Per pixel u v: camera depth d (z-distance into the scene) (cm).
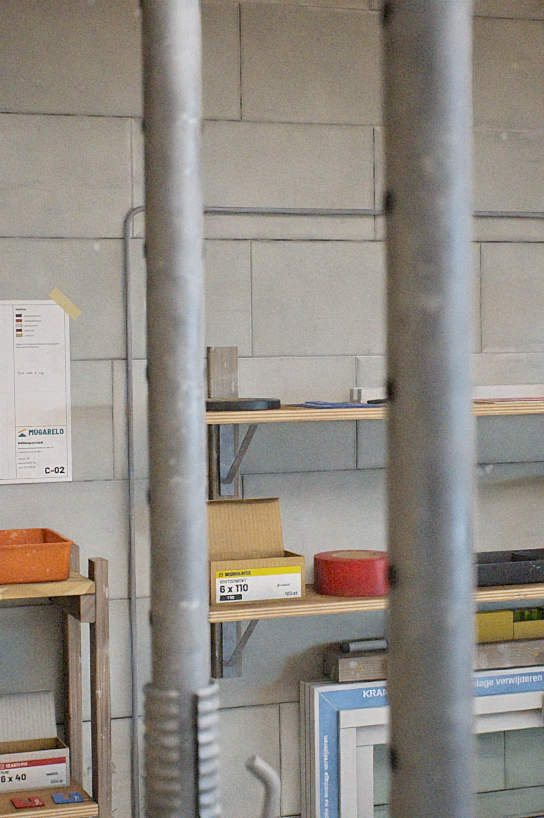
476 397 284.8
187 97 130.1
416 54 85.4
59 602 259.2
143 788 274.6
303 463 282.3
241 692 279.9
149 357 131.7
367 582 265.5
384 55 87.1
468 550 87.5
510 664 289.1
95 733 248.4
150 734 132.6
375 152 284.8
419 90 85.4
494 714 288.8
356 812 278.6
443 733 86.9
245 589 260.3
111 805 248.4
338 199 282.7
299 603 260.1
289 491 281.6
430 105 85.4
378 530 287.7
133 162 269.9
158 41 129.6
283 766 283.2
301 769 283.2
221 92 274.7
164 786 131.8
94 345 268.8
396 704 88.0
